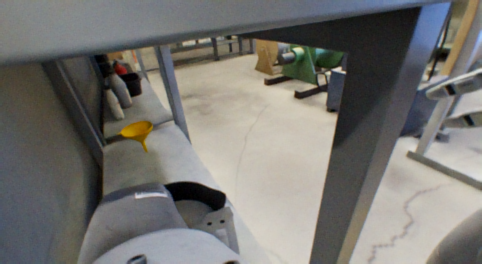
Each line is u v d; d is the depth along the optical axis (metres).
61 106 1.102
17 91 0.733
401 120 0.219
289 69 2.381
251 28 0.059
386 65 0.180
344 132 0.240
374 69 0.190
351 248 0.343
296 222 0.915
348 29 0.250
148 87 2.100
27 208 0.567
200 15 0.051
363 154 0.228
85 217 0.901
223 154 1.379
